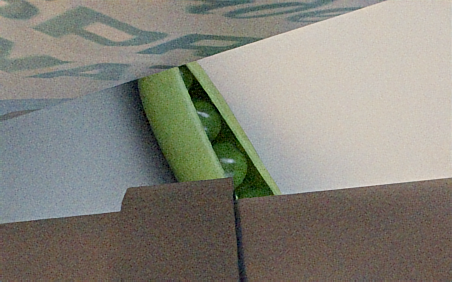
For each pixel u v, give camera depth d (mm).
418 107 254
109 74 104
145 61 99
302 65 238
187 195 62
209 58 226
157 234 58
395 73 251
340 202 63
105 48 92
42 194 206
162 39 89
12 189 203
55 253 59
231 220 58
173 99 208
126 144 215
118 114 215
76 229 62
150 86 209
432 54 257
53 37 91
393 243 58
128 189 64
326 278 56
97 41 90
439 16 258
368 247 58
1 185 202
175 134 210
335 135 241
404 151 251
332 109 241
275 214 62
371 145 246
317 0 79
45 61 97
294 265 57
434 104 256
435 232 59
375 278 56
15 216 203
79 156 210
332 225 60
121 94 215
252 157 215
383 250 58
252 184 224
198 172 211
